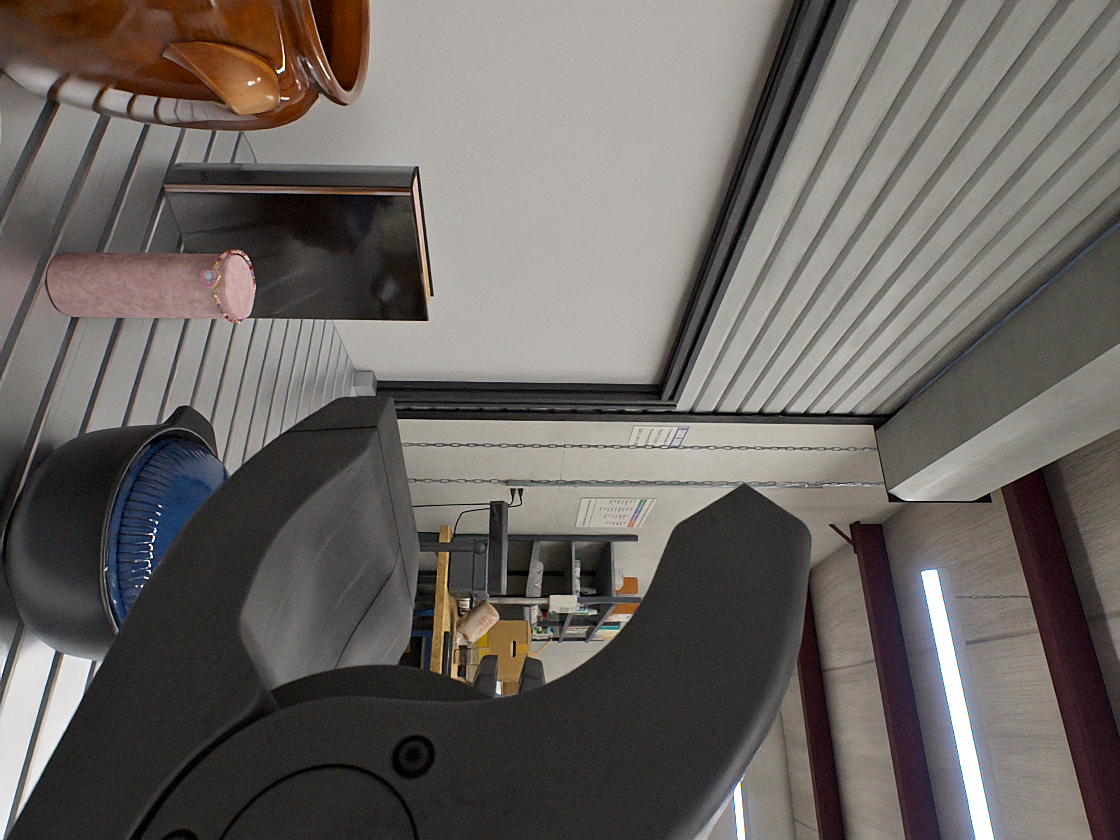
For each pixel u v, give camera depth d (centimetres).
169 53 39.4
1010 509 259.0
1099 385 161.3
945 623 245.5
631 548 473.5
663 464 314.9
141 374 59.9
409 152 82.4
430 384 134.7
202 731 8.3
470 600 276.6
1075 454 247.2
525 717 8.6
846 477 333.4
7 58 41.2
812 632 537.1
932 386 221.7
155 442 47.4
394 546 15.7
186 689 8.7
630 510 383.9
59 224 49.3
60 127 48.5
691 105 76.4
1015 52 111.7
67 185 49.4
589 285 107.0
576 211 91.9
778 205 146.7
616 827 7.7
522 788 8.0
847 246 161.0
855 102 122.0
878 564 405.8
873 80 117.3
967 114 123.7
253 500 11.5
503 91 74.7
